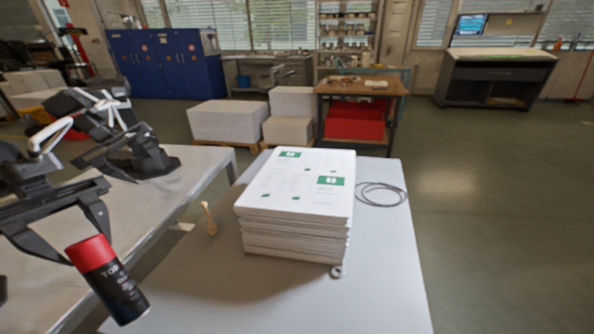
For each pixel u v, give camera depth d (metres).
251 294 0.474
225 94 5.424
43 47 4.672
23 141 3.223
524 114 4.023
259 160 0.984
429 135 3.236
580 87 4.605
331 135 2.636
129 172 1.000
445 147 2.890
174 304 0.458
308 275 0.510
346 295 0.469
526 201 1.945
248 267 0.530
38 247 0.318
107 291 0.345
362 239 0.598
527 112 4.091
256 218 0.510
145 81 5.088
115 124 3.722
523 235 1.618
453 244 1.558
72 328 0.512
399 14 4.419
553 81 4.637
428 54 4.799
